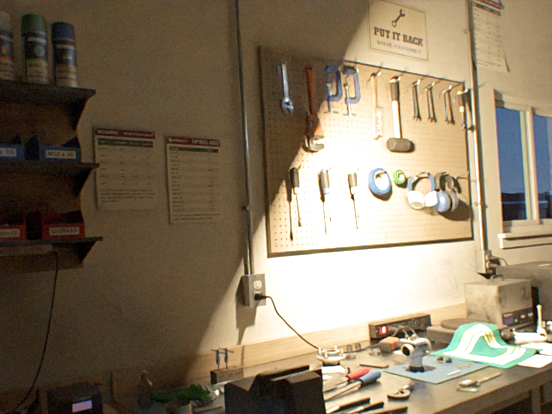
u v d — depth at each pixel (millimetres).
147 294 1718
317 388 1056
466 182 2702
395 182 2345
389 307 2365
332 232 2163
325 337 2112
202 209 1843
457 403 1410
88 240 1422
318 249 2146
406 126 2460
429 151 2547
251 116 1991
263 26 2046
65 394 1336
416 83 2418
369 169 2306
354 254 2261
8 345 1479
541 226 3258
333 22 2260
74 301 1588
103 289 1638
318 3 2216
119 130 1689
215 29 1921
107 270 1648
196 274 1823
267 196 1993
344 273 2221
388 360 1894
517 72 3082
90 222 1627
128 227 1694
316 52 2196
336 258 2200
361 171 2278
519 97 3184
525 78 3130
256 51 2020
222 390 1600
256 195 1984
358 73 2297
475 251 2746
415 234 2457
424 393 1508
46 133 1555
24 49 1409
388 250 2383
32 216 1451
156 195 1748
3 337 1473
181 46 1838
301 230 2070
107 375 1633
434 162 2564
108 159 1664
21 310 1504
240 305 1918
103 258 1643
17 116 1512
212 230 1868
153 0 1788
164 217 1766
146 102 1753
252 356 1910
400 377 1677
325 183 2084
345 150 2230
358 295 2261
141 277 1710
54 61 1474
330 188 2170
